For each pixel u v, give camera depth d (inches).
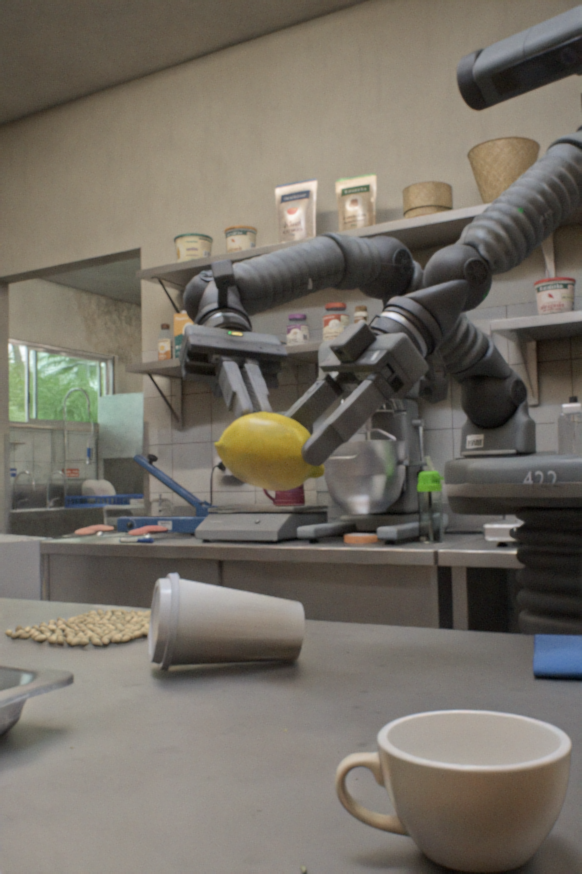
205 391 129.56
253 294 41.02
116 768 20.45
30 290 267.15
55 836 16.48
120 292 293.25
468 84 52.16
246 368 34.84
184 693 27.73
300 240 109.67
